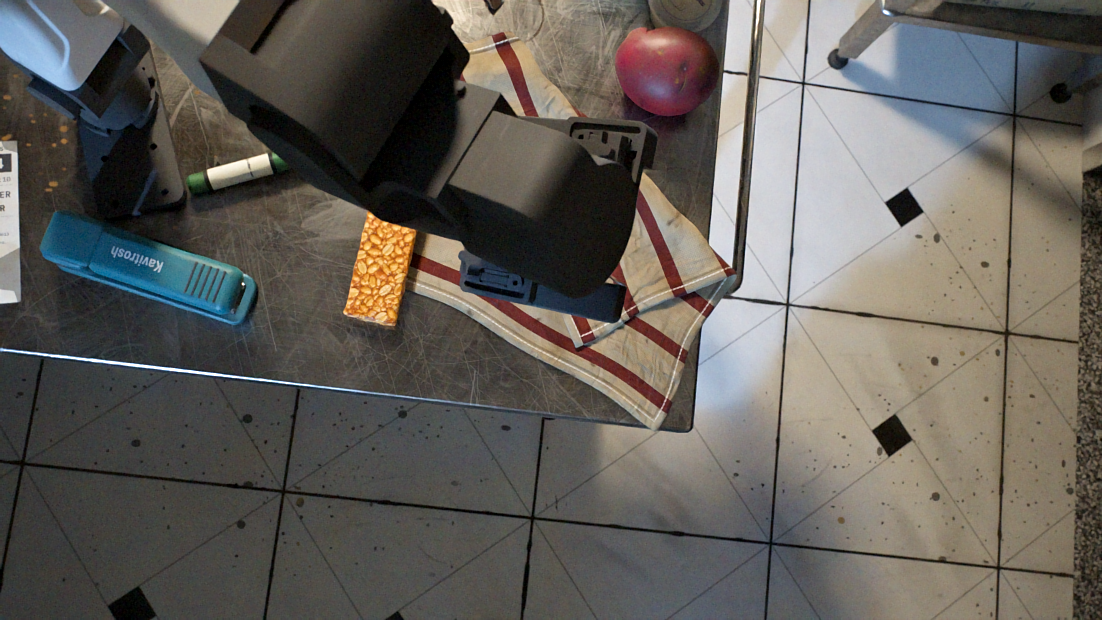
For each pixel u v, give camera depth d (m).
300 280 0.752
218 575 1.561
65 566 1.536
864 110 1.807
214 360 0.736
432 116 0.362
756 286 1.733
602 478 1.653
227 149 0.760
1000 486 1.731
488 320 0.762
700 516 1.663
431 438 1.630
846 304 1.748
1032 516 1.730
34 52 0.568
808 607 1.661
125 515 1.558
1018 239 1.804
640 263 0.782
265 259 0.751
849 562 1.680
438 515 1.613
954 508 1.716
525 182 0.331
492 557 1.613
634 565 1.638
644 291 0.778
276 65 0.315
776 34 1.809
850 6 1.834
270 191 0.759
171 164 0.742
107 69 0.628
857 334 1.742
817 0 1.828
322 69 0.318
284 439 1.603
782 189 1.766
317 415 1.614
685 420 0.770
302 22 0.319
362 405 1.625
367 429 1.620
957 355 1.758
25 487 1.547
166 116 0.752
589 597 1.622
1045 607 1.708
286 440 1.603
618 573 1.633
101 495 1.558
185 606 1.548
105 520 1.553
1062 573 1.721
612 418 0.764
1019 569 1.713
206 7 0.313
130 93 0.703
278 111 0.316
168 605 1.546
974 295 1.778
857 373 1.731
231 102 0.346
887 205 1.784
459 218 0.360
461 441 1.635
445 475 1.624
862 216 1.776
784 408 1.707
